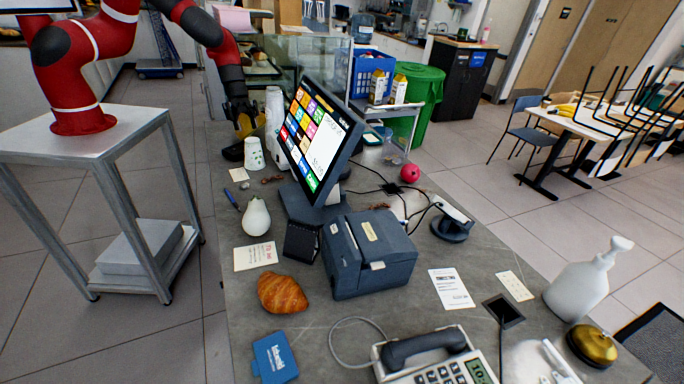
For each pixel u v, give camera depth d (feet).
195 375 4.155
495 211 8.227
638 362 2.001
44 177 7.376
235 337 1.855
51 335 4.386
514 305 2.276
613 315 5.753
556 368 1.908
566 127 7.707
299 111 2.684
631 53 14.588
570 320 2.162
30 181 7.195
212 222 6.695
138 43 14.810
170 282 4.921
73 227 6.142
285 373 1.678
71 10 3.250
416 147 11.022
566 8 14.949
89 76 10.161
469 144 11.891
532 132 9.684
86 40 3.143
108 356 4.237
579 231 7.876
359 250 1.987
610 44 15.274
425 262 2.546
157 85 13.721
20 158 3.179
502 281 2.458
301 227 2.320
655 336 5.441
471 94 13.367
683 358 5.137
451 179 9.430
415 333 2.003
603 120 8.127
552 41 15.952
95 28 3.236
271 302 1.949
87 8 12.126
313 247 2.333
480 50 12.080
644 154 8.365
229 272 2.250
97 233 6.078
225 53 3.024
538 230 7.723
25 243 5.687
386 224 2.223
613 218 8.565
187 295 5.149
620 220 8.517
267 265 2.342
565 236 7.635
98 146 3.370
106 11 3.252
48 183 7.204
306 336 1.907
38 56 2.980
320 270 2.356
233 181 3.229
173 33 15.190
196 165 8.543
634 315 5.806
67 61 3.117
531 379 1.835
